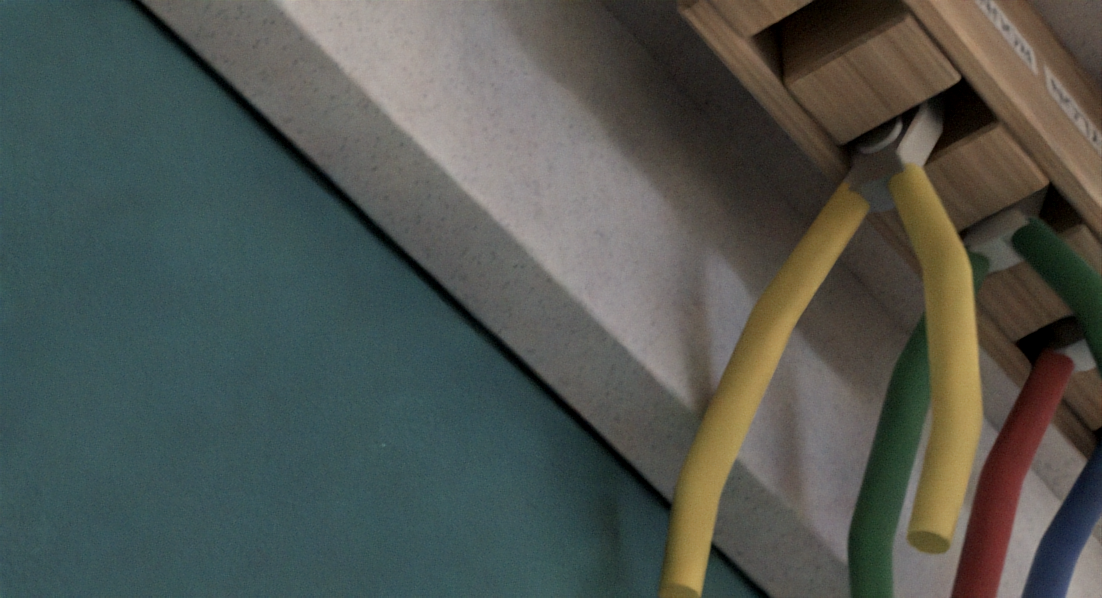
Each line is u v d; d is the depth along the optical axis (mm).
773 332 575
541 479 553
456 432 534
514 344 559
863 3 578
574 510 559
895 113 584
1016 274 613
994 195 598
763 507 590
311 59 513
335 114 521
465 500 525
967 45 572
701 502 556
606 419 573
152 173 487
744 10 567
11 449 421
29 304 441
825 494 606
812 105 583
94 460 437
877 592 561
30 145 461
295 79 516
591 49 610
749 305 618
